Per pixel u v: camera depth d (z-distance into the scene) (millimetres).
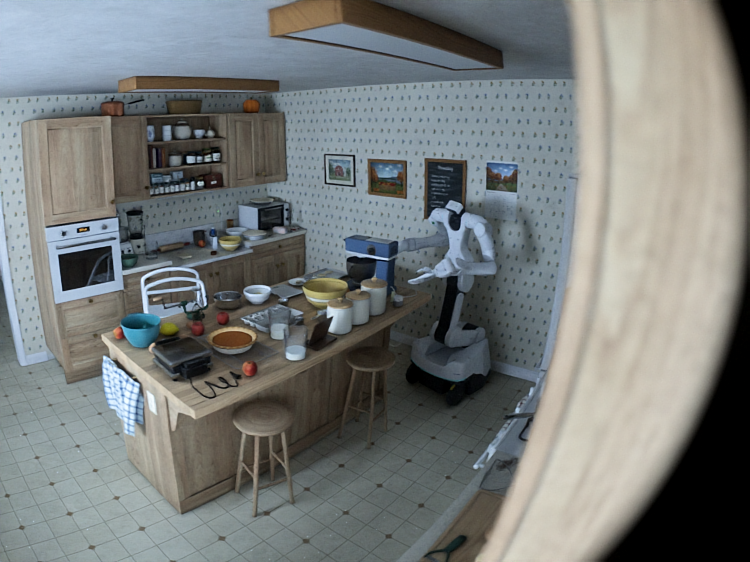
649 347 164
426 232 3817
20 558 1615
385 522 1923
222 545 1872
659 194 161
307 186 4908
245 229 4919
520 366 3107
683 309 148
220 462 2260
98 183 3533
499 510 952
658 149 160
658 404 153
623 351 178
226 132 4614
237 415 2166
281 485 2345
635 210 174
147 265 3828
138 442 2389
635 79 166
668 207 157
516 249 3141
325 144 4646
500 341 3268
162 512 2122
